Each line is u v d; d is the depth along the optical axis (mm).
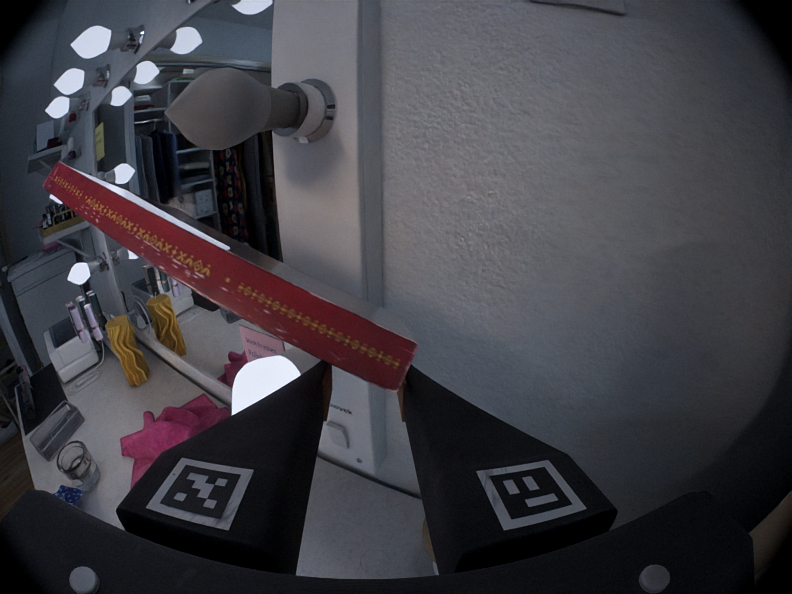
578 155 180
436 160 227
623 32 123
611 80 146
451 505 54
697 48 97
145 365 601
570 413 258
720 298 158
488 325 263
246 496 50
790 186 90
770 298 129
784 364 128
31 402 379
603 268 202
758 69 69
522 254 227
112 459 377
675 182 152
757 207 118
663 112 136
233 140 151
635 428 231
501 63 175
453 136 214
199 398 553
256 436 72
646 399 217
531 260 226
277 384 219
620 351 217
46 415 405
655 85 130
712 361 175
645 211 172
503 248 232
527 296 238
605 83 149
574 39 143
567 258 212
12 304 834
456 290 263
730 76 90
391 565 303
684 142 137
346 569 296
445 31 179
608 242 193
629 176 168
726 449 182
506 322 254
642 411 223
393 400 348
